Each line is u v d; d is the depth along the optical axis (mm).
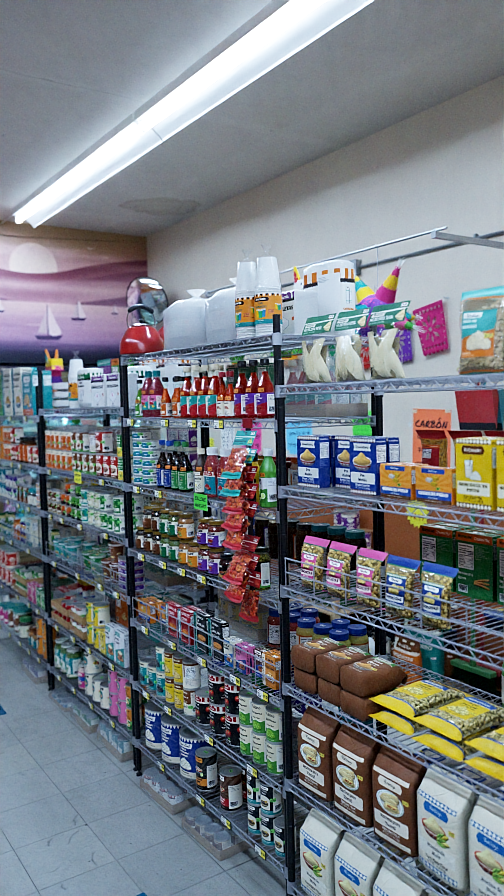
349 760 2137
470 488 1764
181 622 3062
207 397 2763
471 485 1761
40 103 4089
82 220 6692
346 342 2096
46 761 3632
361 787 2100
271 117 4378
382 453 2044
